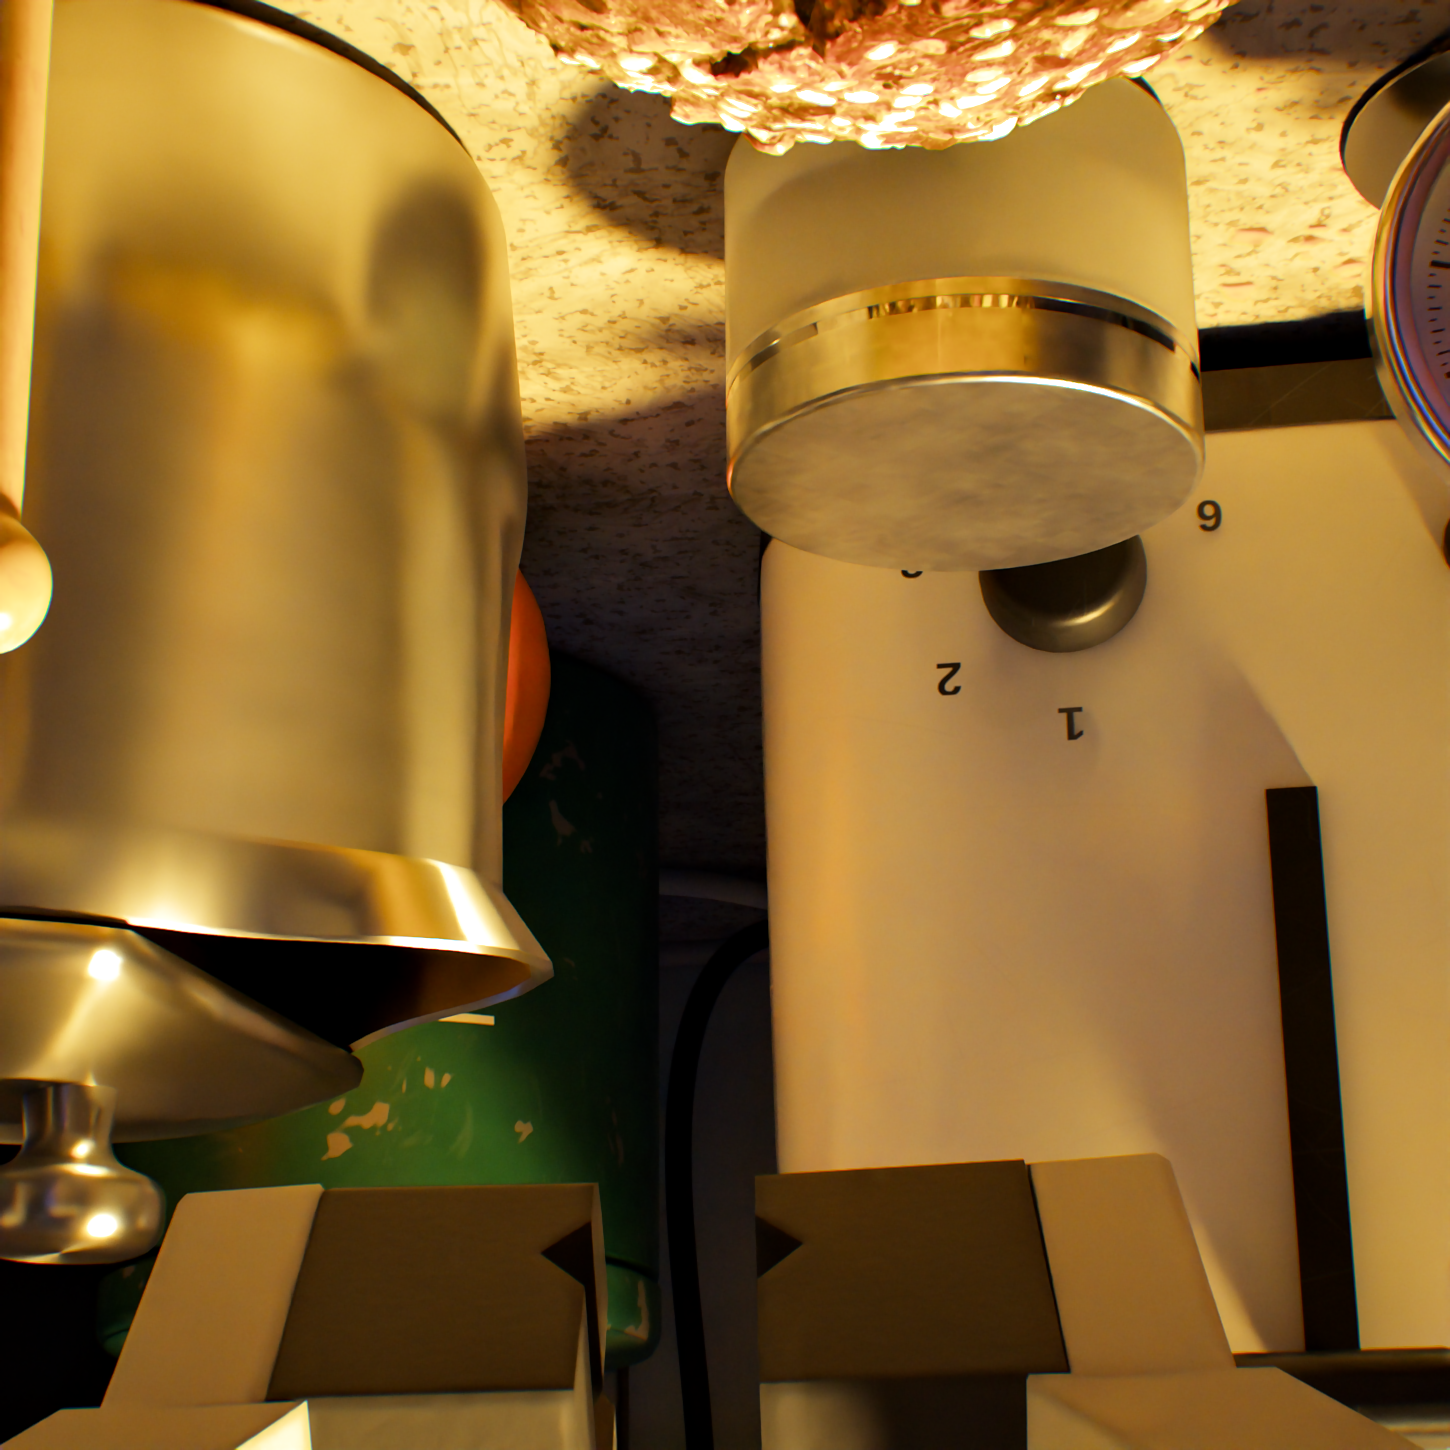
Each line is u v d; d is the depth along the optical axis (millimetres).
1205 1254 404
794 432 365
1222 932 416
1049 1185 103
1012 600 425
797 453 371
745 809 662
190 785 335
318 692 344
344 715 345
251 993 370
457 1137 526
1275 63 377
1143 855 422
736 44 300
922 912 428
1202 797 422
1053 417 361
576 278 429
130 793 332
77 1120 357
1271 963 414
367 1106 525
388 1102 525
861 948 433
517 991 362
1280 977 411
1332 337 448
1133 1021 415
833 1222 101
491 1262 99
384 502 353
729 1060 758
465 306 374
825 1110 434
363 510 350
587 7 302
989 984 422
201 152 347
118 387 334
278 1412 90
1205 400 441
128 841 331
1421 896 413
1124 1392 89
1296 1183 401
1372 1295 399
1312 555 430
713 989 716
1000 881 425
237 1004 355
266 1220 103
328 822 343
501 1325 95
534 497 502
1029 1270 97
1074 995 418
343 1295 97
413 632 353
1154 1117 411
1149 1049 413
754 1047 758
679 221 414
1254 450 437
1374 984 410
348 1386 92
